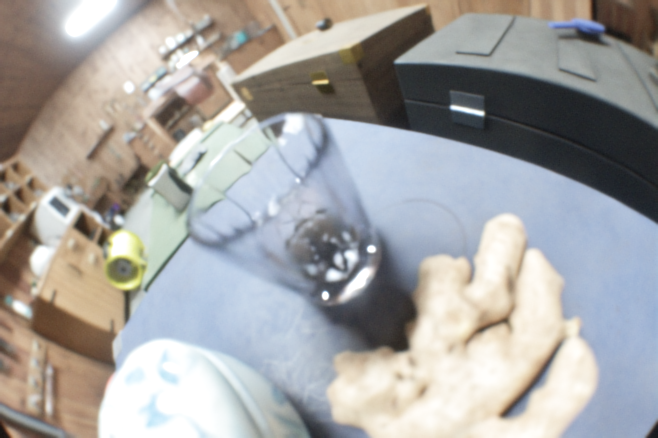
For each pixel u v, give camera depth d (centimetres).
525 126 28.0
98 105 242.6
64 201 124.7
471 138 40.3
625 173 13.8
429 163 17.6
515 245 8.3
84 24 116.6
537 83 20.9
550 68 19.7
